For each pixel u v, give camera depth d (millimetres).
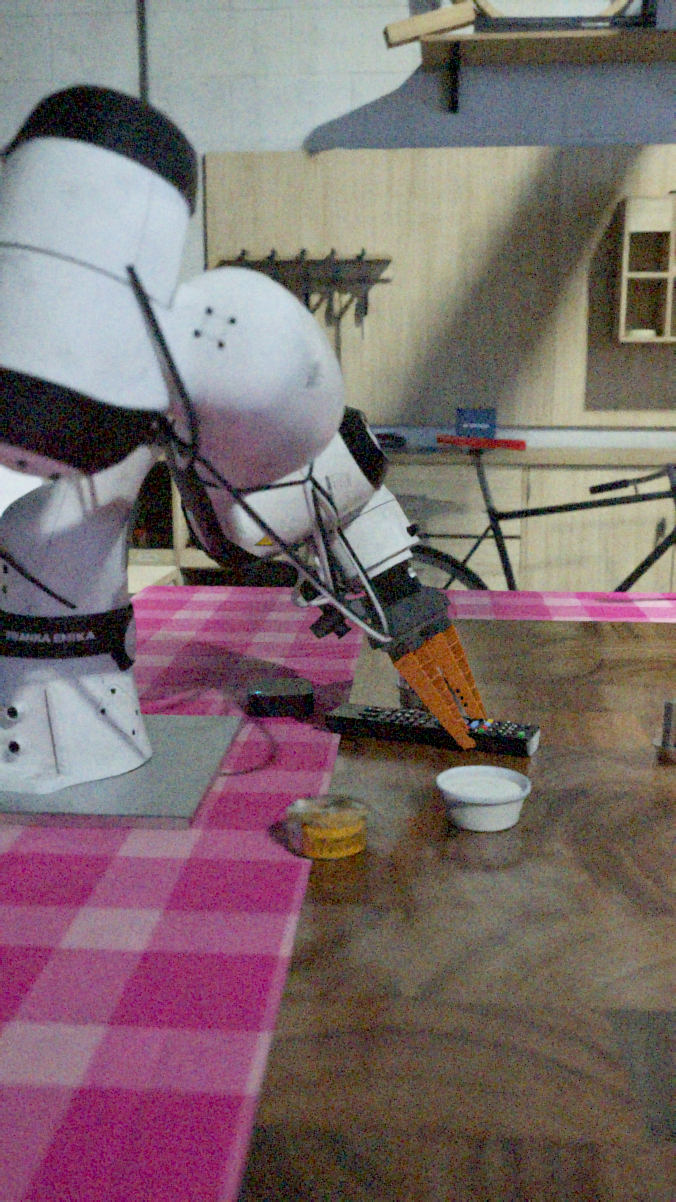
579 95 4144
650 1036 621
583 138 4171
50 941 726
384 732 1116
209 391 667
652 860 846
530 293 4277
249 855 856
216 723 1138
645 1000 657
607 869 830
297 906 774
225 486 717
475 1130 544
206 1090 576
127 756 1000
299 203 4293
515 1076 586
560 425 4361
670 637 1558
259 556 1012
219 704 1245
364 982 676
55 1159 525
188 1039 620
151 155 620
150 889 800
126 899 784
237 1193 502
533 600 1815
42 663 964
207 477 820
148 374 645
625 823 915
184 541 4214
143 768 1008
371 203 4269
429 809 944
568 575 4011
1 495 2482
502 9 4112
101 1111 559
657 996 661
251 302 662
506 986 672
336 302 4311
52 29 4273
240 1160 525
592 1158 525
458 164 4213
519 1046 612
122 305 620
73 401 613
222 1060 601
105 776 982
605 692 1290
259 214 4315
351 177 4257
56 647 958
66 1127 548
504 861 844
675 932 737
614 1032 625
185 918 757
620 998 659
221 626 1627
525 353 4322
